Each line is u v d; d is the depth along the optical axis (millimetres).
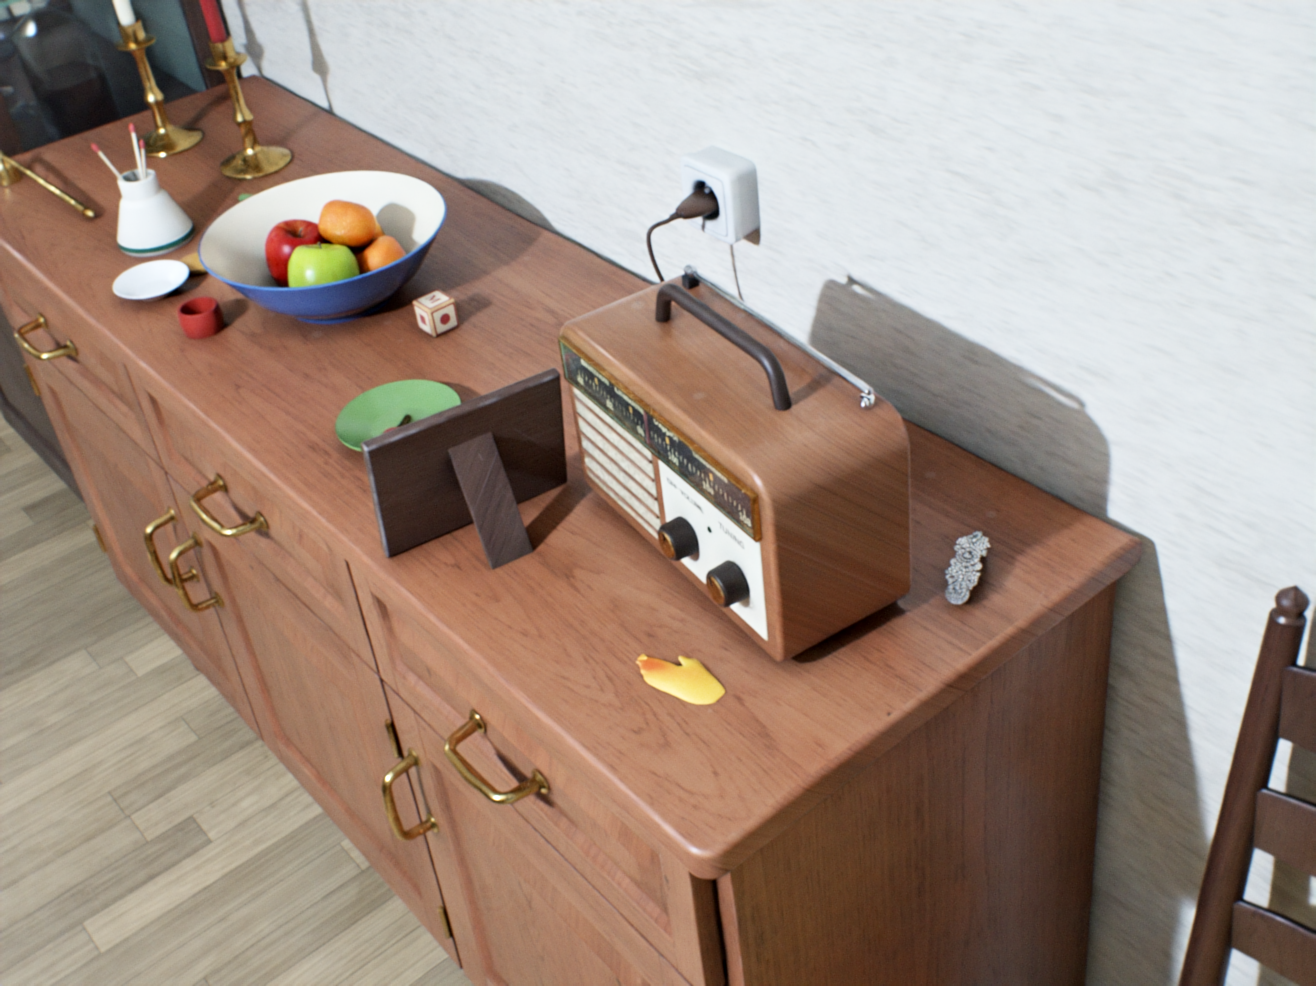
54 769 2449
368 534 1377
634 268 1735
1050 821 1418
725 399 1155
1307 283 1055
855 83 1315
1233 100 1037
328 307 1626
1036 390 1306
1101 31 1095
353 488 1436
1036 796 1378
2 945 2186
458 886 1645
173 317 1736
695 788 1097
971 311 1326
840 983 1281
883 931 1294
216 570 1890
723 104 1472
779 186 1459
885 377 1461
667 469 1204
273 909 2178
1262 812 1223
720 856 1053
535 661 1220
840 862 1202
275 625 1781
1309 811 1190
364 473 1454
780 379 1126
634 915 1243
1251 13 1000
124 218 1855
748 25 1392
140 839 2311
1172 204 1112
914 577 1252
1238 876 1261
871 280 1413
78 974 2131
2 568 2883
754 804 1079
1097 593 1256
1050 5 1120
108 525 2342
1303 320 1070
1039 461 1343
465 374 1577
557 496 1392
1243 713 1200
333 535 1389
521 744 1287
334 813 1977
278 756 2096
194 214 1944
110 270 1843
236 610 1925
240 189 1990
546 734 1178
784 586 1125
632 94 1585
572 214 1791
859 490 1121
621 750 1133
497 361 1590
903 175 1318
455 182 1946
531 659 1223
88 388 1986
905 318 1399
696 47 1466
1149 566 1295
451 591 1301
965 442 1411
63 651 2675
